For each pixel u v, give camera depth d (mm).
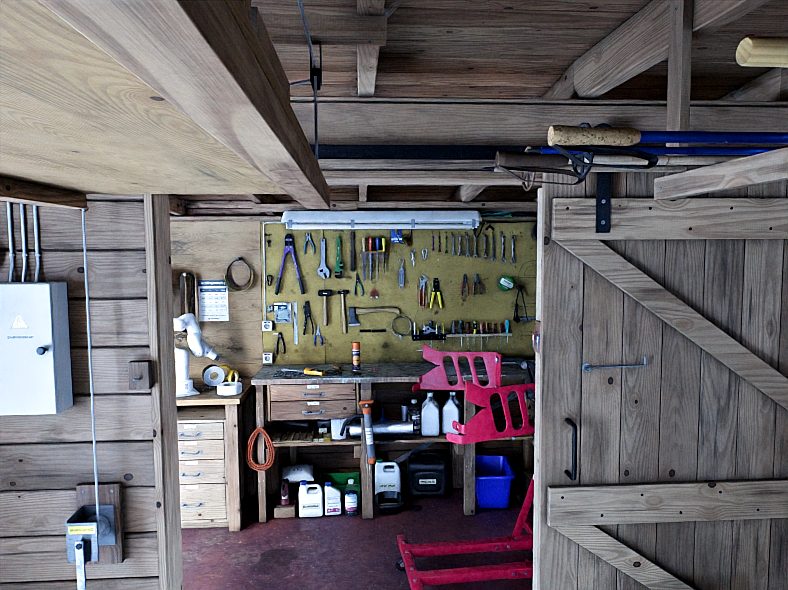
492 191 3982
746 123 1718
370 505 3856
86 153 626
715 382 1739
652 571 1754
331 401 3791
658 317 1712
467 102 1668
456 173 1669
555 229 1648
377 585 3094
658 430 1740
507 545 3283
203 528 3740
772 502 1758
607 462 1737
